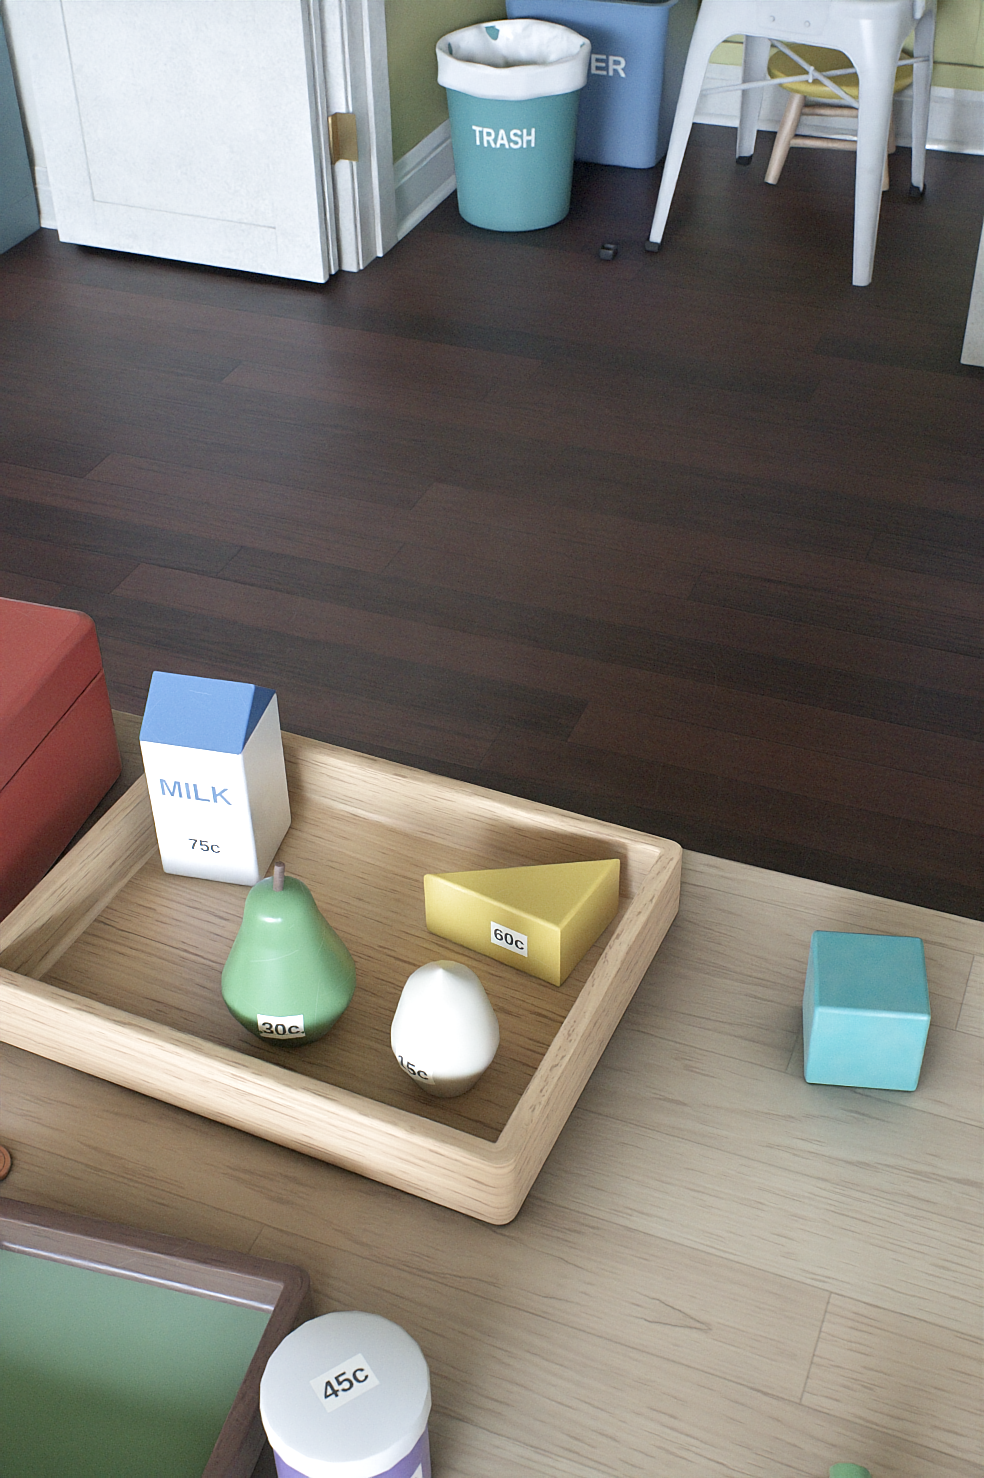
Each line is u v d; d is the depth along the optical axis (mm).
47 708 699
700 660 2162
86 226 3145
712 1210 589
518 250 3156
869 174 2924
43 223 3271
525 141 3105
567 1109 614
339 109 2919
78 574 2337
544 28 3192
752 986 670
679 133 3027
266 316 2956
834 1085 631
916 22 2932
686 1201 592
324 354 2840
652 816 1933
